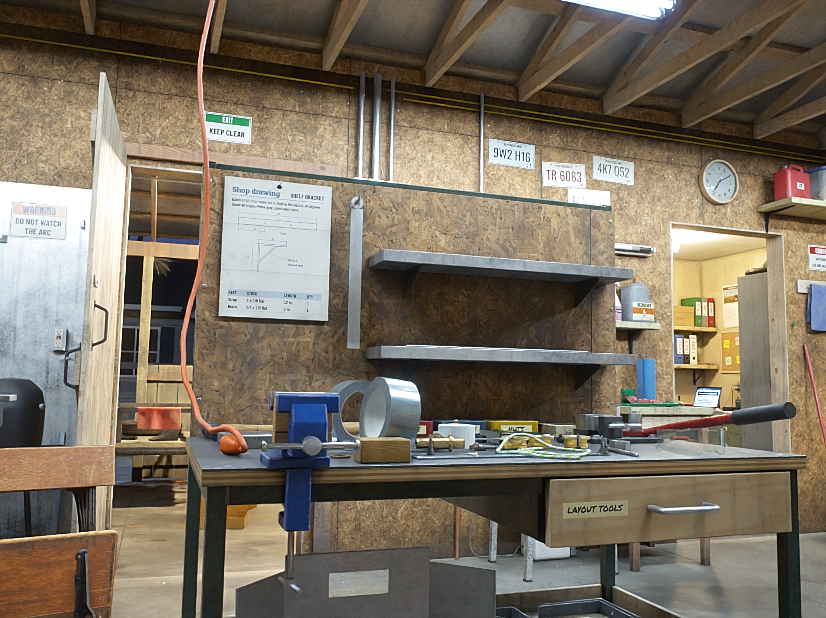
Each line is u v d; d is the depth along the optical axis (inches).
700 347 301.48
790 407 46.12
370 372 59.98
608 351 67.63
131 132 147.42
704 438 160.68
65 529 136.73
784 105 191.39
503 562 158.27
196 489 55.16
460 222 63.91
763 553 170.30
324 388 58.61
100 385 119.41
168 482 269.35
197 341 55.73
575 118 182.02
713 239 260.39
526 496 44.06
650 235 186.75
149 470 274.96
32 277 138.90
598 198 182.55
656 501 43.70
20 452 82.26
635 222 185.61
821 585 142.87
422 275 62.27
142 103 148.64
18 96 141.10
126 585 135.14
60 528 136.47
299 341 58.30
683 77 184.72
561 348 66.03
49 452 83.96
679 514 44.15
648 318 177.76
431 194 63.25
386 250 56.92
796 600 47.05
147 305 276.89
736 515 45.53
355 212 59.65
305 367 58.26
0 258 137.40
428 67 167.96
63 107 143.62
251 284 57.28
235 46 156.05
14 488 80.93
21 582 78.59
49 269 140.01
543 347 65.44
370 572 148.04
